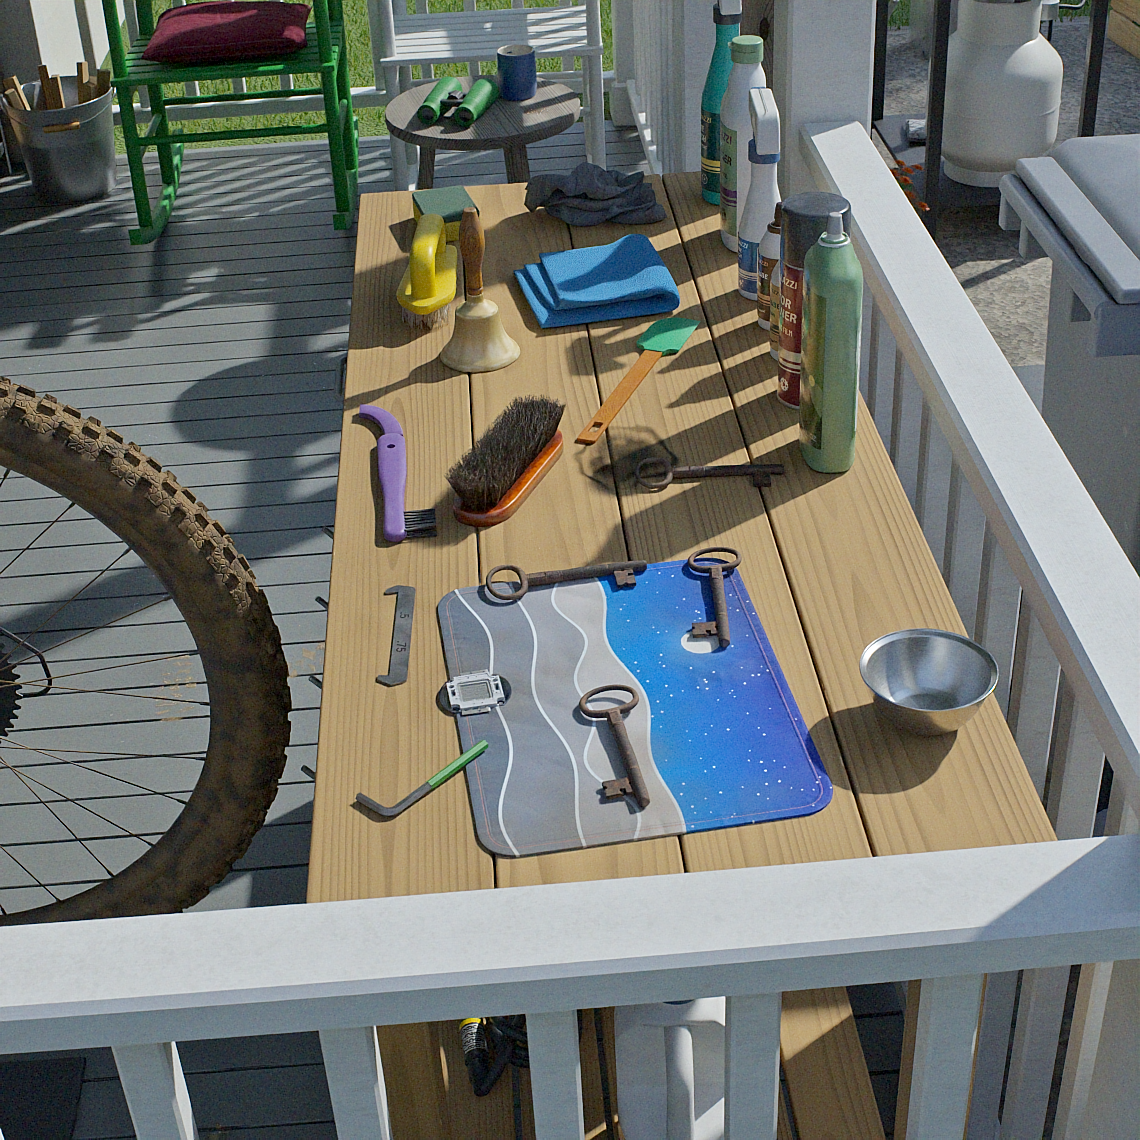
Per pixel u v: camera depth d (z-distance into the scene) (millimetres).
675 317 1902
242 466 3393
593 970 1056
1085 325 2189
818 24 2182
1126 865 1105
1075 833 1458
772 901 1093
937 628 1409
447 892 1183
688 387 1767
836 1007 1845
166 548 1587
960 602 1767
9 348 3876
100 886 1834
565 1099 1150
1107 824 1326
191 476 3370
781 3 2215
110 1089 2136
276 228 4381
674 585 1471
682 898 1098
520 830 1228
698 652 1392
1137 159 2140
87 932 1093
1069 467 1511
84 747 2694
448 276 1928
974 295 3897
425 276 1875
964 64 3956
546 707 1342
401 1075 1310
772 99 1837
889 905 1085
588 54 4045
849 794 1248
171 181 4562
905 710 1262
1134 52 5234
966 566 1744
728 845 1210
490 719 1332
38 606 3021
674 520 1560
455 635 1425
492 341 1814
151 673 2847
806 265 1545
